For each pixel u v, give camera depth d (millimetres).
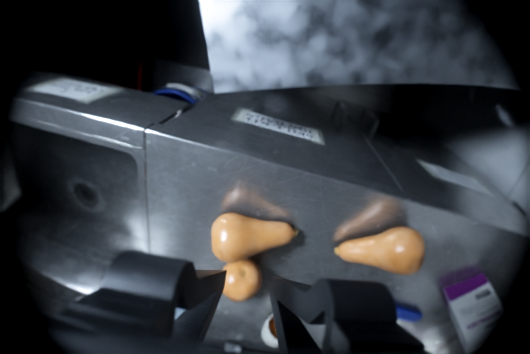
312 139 430
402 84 1016
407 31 261
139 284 57
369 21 262
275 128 431
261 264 403
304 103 686
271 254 388
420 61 277
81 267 580
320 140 438
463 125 682
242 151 309
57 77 403
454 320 376
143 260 62
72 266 574
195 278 74
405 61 279
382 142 541
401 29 261
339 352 51
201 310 99
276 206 337
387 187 327
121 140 306
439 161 545
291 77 304
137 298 54
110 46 1017
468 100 676
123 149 313
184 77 933
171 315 57
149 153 312
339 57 286
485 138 587
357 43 276
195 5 933
